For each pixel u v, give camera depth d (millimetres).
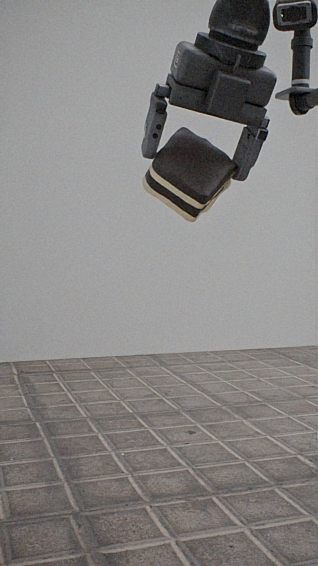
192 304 1147
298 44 916
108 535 453
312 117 1195
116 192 1079
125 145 1077
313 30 1178
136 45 1067
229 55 541
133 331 1113
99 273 1083
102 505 502
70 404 794
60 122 1036
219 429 702
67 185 1050
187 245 1133
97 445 643
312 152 1202
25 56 1008
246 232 1171
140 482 550
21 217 1029
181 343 1147
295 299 1220
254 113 578
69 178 1050
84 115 1048
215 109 550
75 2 1026
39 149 1029
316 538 453
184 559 421
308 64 923
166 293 1128
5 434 673
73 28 1029
